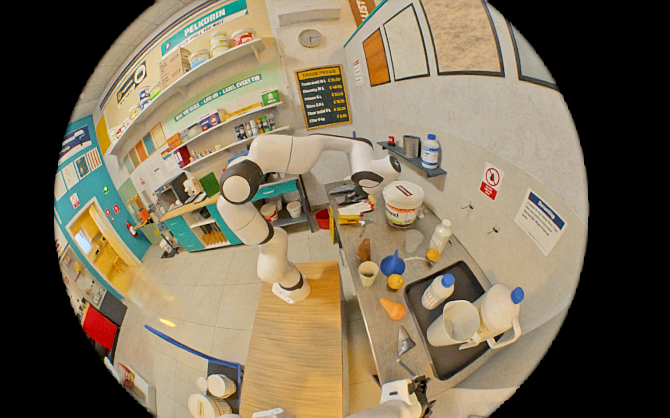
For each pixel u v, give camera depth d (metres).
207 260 2.103
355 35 0.943
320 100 1.733
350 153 0.530
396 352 0.368
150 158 1.641
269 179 1.795
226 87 1.426
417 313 0.463
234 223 0.437
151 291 1.544
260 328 0.622
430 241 0.678
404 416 0.076
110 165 1.289
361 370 0.799
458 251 0.619
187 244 2.096
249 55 1.230
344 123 1.939
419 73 0.581
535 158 0.166
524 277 0.218
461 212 0.626
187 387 0.484
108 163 1.237
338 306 0.683
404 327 0.438
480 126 0.384
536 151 0.154
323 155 2.199
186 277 1.829
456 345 0.292
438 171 0.693
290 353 0.511
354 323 1.170
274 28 1.039
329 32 1.160
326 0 0.721
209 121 1.472
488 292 0.270
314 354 0.500
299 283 0.692
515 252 0.287
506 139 0.276
